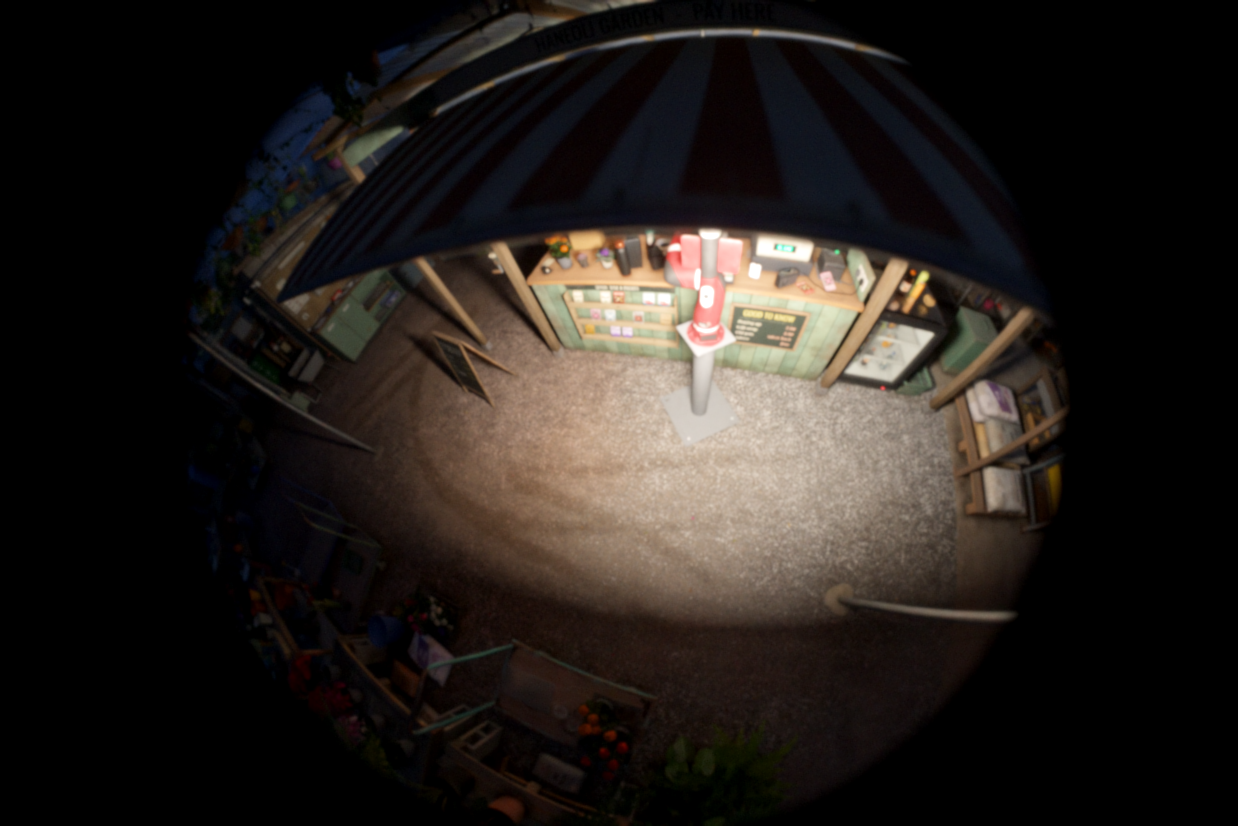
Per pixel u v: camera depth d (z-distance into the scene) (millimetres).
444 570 2040
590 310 2292
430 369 3288
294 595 1737
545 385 2762
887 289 1190
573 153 312
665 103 340
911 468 1693
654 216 225
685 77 392
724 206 208
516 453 2461
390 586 2018
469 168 405
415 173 577
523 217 269
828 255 1506
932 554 1353
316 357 3473
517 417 2647
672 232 233
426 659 1589
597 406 2531
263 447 3682
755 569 1678
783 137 254
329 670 1116
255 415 4512
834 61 379
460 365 2478
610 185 256
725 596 1636
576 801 991
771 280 1650
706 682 1377
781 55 423
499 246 1781
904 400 1954
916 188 185
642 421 2380
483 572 1991
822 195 196
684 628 1586
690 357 2461
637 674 1482
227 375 3995
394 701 1106
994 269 128
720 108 310
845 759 815
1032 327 1652
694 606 1645
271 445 3611
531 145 353
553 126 369
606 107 369
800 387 2237
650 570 1814
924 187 184
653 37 1458
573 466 2295
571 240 2145
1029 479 1136
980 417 1503
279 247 2457
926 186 185
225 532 2283
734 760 952
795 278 1559
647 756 1161
